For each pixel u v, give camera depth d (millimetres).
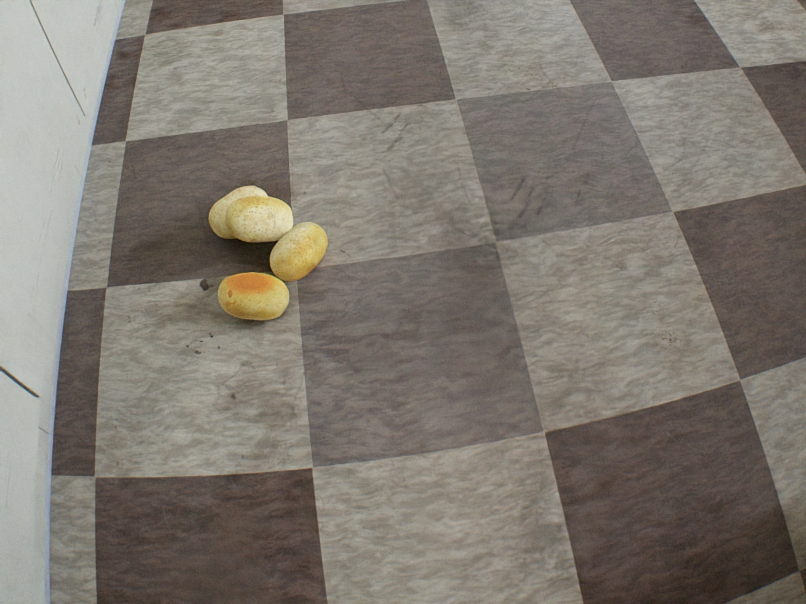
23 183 733
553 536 693
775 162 1054
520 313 902
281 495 742
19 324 663
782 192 1011
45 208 787
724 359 828
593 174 1057
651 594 627
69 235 988
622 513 703
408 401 825
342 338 888
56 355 856
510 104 1165
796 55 1238
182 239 1001
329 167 1087
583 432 781
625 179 1047
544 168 1069
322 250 936
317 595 656
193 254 983
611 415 793
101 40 1077
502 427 794
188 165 1099
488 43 1273
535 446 774
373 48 1274
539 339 874
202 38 1317
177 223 1021
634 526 690
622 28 1296
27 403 638
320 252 932
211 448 783
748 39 1271
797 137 1089
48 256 774
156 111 1186
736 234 964
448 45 1273
